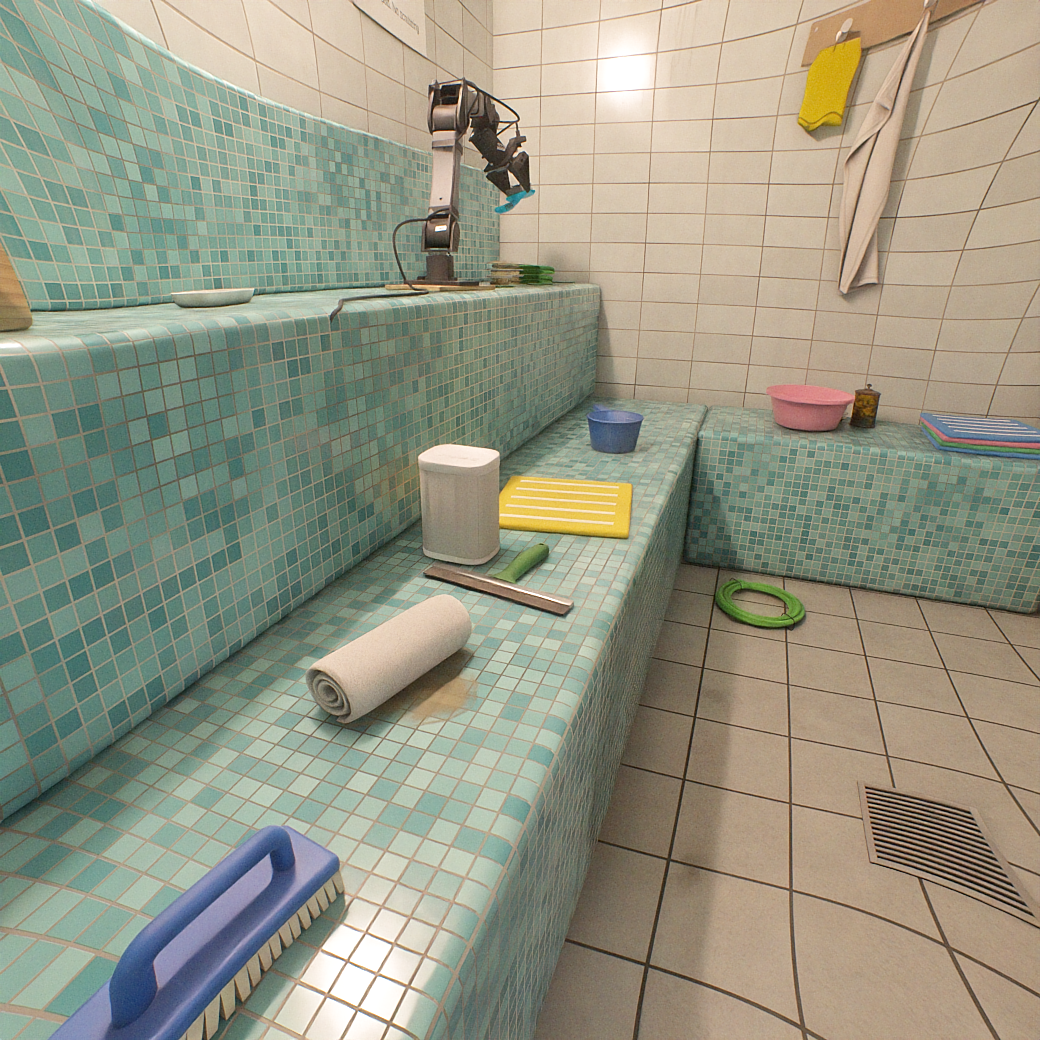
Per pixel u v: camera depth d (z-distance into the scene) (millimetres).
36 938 475
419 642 740
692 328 2283
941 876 1019
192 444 690
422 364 1152
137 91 982
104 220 946
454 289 1422
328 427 917
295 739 670
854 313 2081
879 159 1853
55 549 553
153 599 668
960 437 1766
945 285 1959
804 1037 812
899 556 1879
